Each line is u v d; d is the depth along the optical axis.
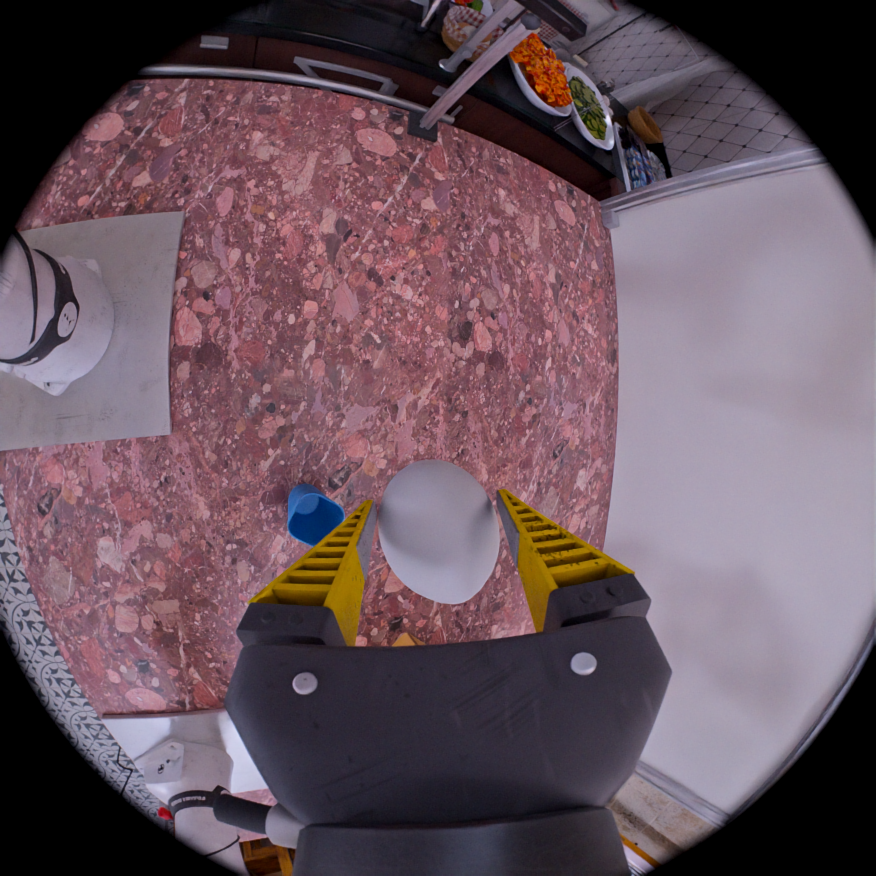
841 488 0.359
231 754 0.414
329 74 0.466
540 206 0.644
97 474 0.315
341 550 0.124
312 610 0.089
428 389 0.564
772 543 0.494
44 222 0.201
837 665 0.296
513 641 0.070
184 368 0.371
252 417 0.430
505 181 0.588
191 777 0.303
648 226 0.682
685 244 0.608
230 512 0.426
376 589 0.560
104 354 0.296
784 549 0.466
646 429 0.787
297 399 0.460
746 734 0.433
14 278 0.106
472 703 0.055
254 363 0.421
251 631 0.079
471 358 0.599
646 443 0.790
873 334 0.274
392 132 0.454
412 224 0.506
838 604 0.331
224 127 0.315
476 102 0.596
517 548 0.133
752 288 0.492
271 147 0.364
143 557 0.357
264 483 0.448
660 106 0.856
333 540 0.132
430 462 0.176
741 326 0.535
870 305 0.267
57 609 0.268
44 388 0.243
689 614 0.662
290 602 0.101
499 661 0.065
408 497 0.159
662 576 0.744
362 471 0.524
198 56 0.300
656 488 0.768
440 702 0.056
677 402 0.704
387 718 0.053
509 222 0.606
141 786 0.807
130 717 0.315
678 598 0.696
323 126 0.394
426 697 0.057
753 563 0.530
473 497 0.163
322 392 0.477
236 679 0.059
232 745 0.416
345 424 0.501
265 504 0.452
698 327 0.629
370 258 0.482
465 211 0.552
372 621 0.563
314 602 0.101
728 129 0.658
